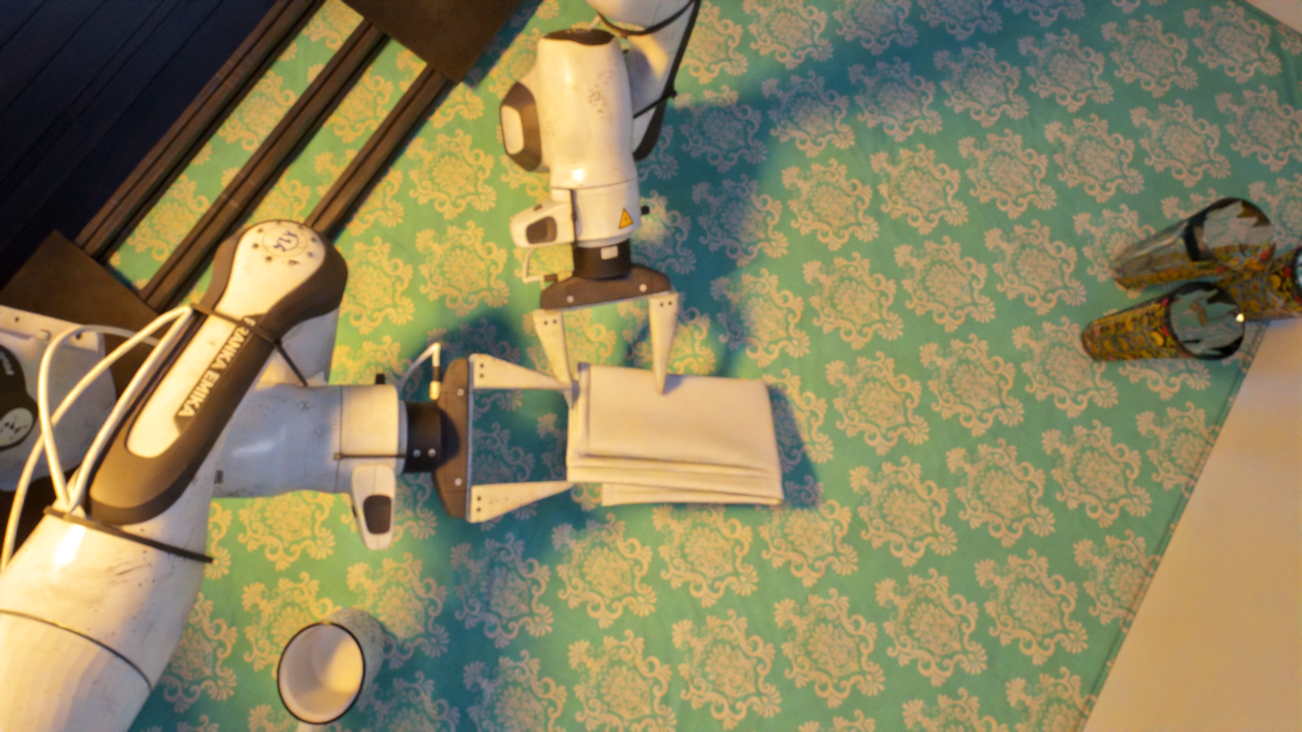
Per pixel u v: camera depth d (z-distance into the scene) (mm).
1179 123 860
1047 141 854
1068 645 734
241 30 1682
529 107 613
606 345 798
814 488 766
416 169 841
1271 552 646
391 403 547
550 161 617
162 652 399
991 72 873
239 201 799
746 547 753
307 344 537
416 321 802
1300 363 738
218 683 721
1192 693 636
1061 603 743
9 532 454
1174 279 742
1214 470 757
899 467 771
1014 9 892
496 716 717
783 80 869
